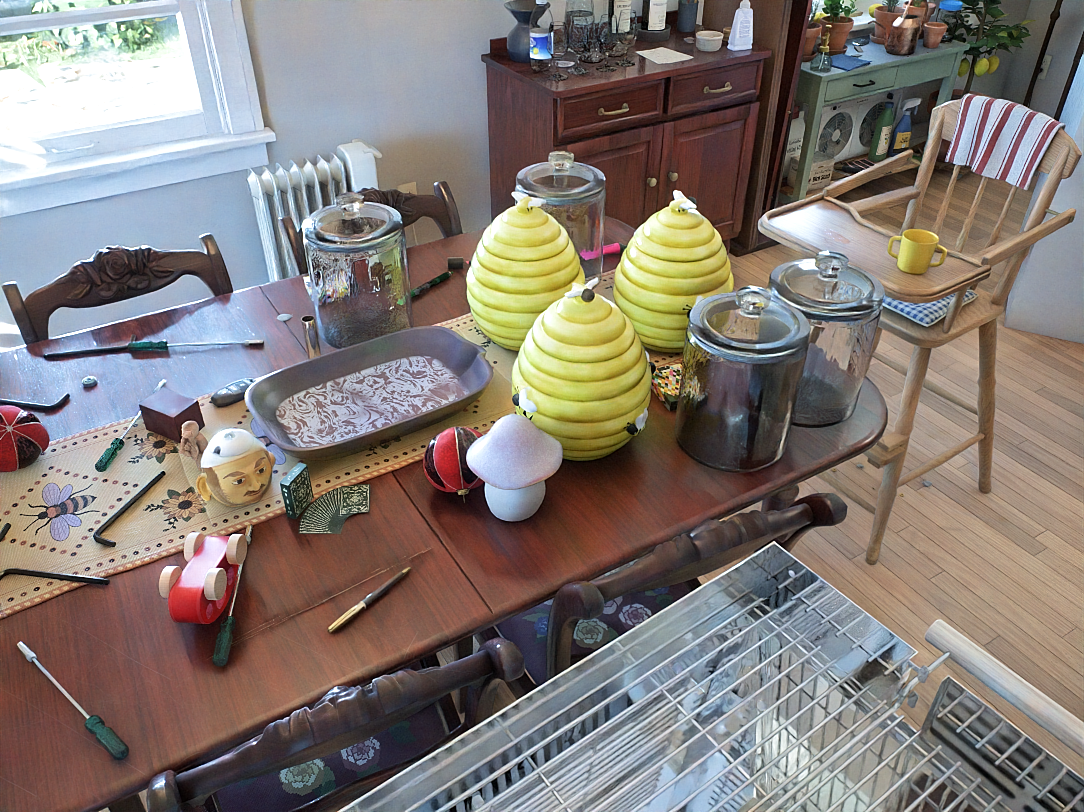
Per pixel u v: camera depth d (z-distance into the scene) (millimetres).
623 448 1339
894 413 2665
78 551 1168
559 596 1076
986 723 746
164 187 2636
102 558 1156
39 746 942
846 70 3361
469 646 1660
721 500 1246
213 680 1008
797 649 918
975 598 2088
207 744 944
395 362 1506
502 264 1435
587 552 1166
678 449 1337
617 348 1203
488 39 2927
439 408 1335
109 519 1204
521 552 1166
